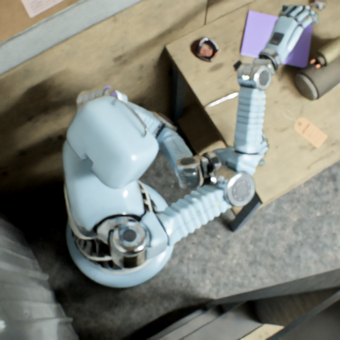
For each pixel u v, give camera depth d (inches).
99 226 54.35
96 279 91.57
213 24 74.99
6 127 70.20
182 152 62.22
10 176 86.28
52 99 70.55
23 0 48.34
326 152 70.77
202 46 73.22
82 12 56.85
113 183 47.80
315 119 71.85
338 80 69.68
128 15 61.86
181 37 74.41
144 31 67.54
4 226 88.50
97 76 71.82
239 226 96.19
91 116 46.66
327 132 71.44
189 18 70.85
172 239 54.84
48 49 59.54
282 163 70.30
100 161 47.42
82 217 53.52
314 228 103.23
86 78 70.58
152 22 66.50
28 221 102.60
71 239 92.68
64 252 101.32
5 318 59.75
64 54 61.94
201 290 100.09
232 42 74.36
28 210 103.12
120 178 47.32
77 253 92.06
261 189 69.42
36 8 50.62
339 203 104.50
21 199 99.36
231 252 101.90
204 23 75.19
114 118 47.11
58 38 58.90
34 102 68.45
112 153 46.39
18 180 89.87
